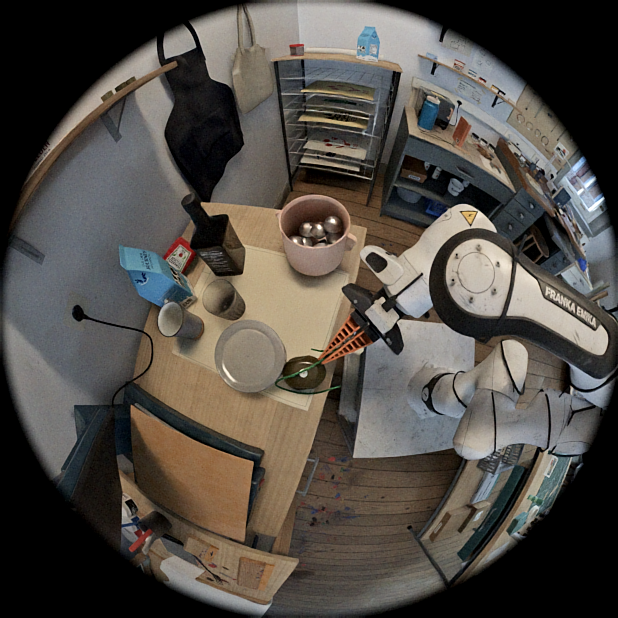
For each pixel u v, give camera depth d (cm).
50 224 13.0
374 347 65.0
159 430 35.0
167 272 43.6
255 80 50.7
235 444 42.3
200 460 33.6
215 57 24.8
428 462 106.0
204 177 62.5
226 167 74.1
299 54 46.7
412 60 45.4
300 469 44.2
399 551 76.8
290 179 147.1
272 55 45.7
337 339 39.0
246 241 60.2
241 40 22.6
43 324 15.7
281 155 121.4
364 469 108.1
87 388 30.9
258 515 39.5
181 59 15.1
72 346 26.4
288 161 129.1
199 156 53.5
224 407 48.6
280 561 27.0
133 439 33.6
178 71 18.9
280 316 54.3
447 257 15.4
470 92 47.5
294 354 51.8
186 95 30.0
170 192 51.2
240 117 63.5
